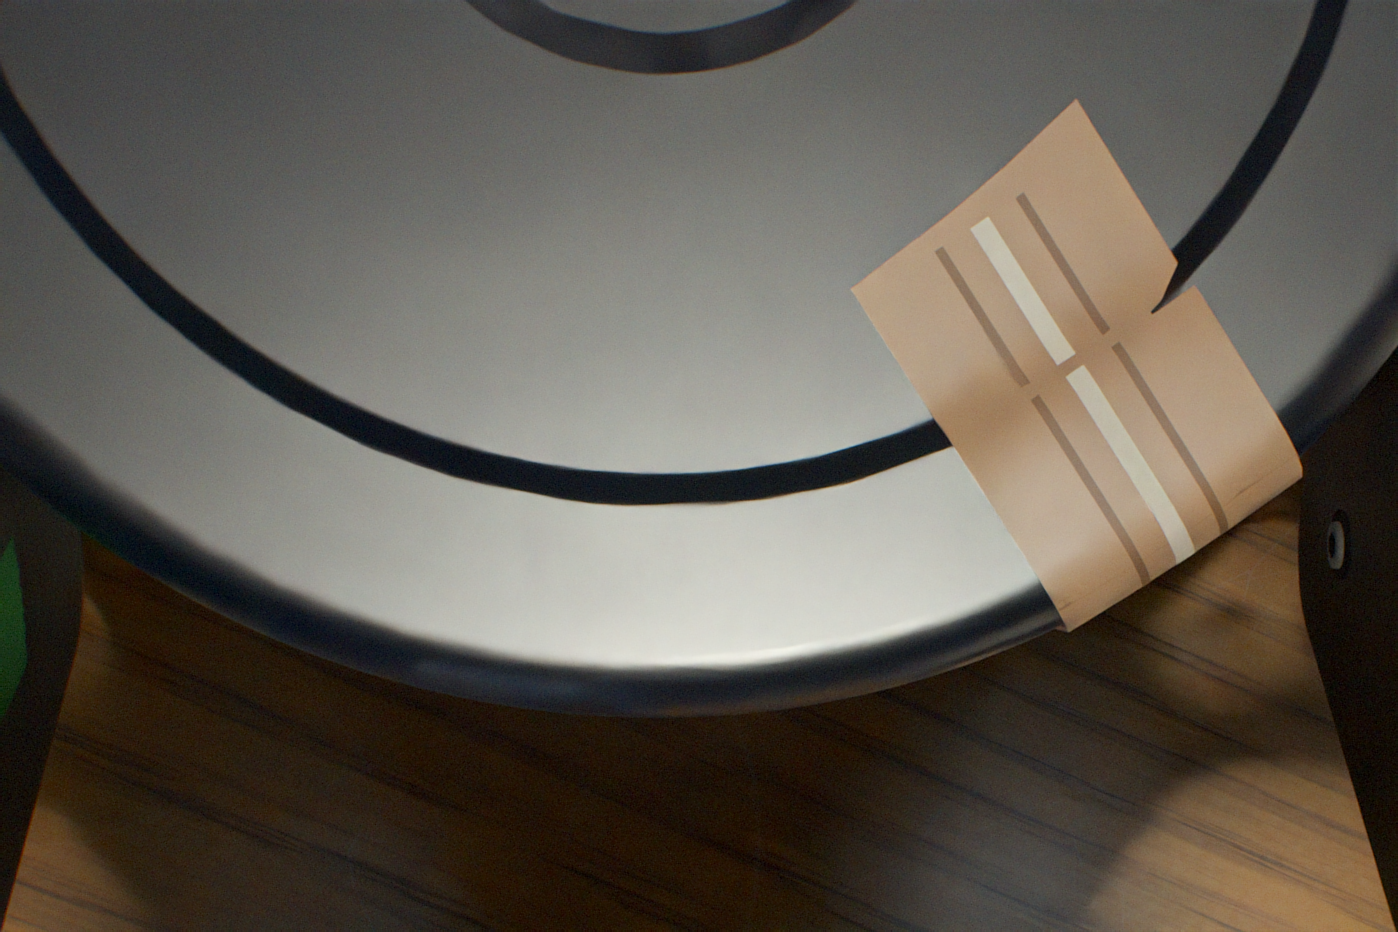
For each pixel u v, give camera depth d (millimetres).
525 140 99
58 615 128
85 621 215
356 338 99
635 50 99
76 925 217
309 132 98
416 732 219
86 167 97
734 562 101
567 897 222
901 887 225
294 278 99
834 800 224
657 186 100
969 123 101
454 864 221
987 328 102
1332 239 102
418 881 220
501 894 221
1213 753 227
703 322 101
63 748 216
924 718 224
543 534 100
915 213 101
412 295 99
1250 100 102
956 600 102
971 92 101
